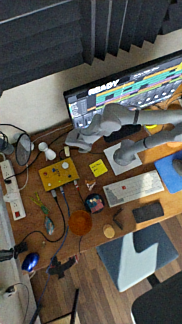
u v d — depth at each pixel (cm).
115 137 94.6
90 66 67.0
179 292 78.8
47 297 142.0
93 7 43.7
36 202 87.8
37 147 97.0
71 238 83.8
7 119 79.4
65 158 94.4
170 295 79.8
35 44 47.1
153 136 60.0
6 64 50.9
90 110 68.1
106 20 46.9
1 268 119.1
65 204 88.1
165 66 58.4
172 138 51.2
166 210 84.6
